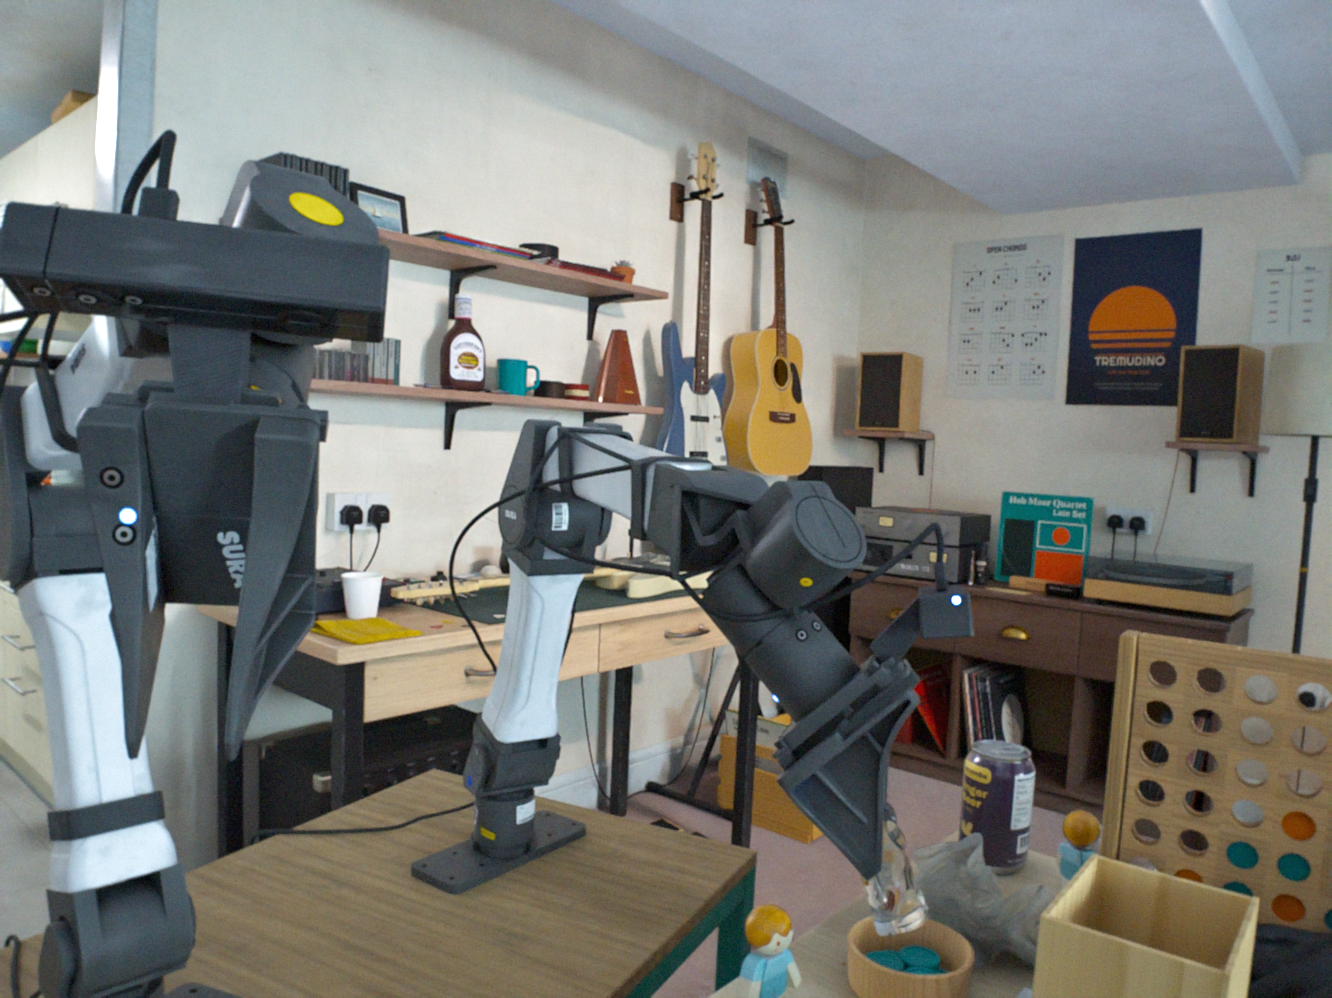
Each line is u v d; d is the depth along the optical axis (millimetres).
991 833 880
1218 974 356
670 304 3027
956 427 3643
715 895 928
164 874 584
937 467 3698
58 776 587
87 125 2940
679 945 861
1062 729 3361
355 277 325
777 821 2788
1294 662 659
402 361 2301
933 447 3707
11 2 2521
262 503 346
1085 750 3063
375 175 2203
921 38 2023
